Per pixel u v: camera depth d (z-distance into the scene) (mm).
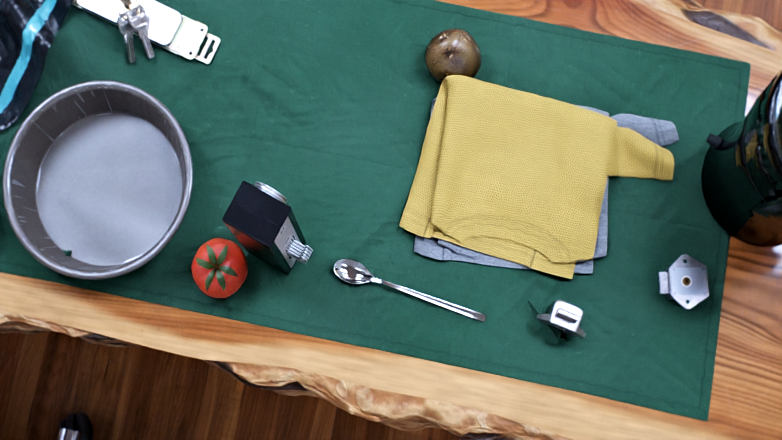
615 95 1149
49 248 1103
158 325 1113
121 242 1126
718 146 1107
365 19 1167
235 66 1159
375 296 1114
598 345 1103
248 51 1162
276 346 1107
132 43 1149
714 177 1096
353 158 1140
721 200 1091
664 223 1124
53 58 1164
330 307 1113
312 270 1120
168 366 1866
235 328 1111
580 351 1102
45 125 1120
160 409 1853
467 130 1114
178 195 1135
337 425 1845
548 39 1161
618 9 1167
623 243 1121
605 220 1116
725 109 1145
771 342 1102
